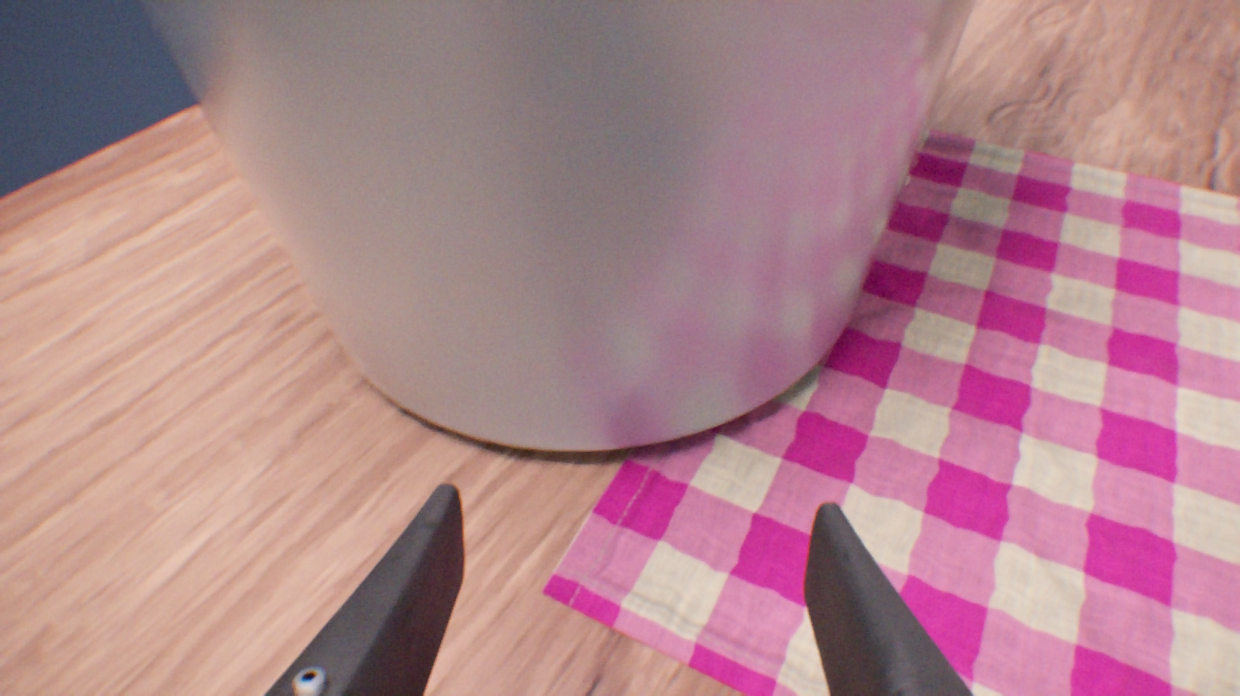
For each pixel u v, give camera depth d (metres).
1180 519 0.224
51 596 0.213
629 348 0.195
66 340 0.284
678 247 0.171
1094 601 0.207
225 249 0.320
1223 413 0.251
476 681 0.196
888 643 0.079
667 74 0.137
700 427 0.233
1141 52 0.433
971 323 0.282
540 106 0.139
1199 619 0.203
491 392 0.211
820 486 0.234
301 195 0.176
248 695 0.194
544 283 0.175
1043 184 0.343
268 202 0.193
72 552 0.223
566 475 0.239
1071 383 0.261
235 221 0.334
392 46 0.133
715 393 0.221
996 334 0.277
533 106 0.139
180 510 0.232
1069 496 0.230
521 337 0.190
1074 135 0.373
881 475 0.236
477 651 0.201
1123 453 0.240
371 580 0.085
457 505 0.105
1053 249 0.311
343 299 0.206
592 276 0.173
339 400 0.262
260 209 0.207
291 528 0.227
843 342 0.276
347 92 0.143
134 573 0.218
